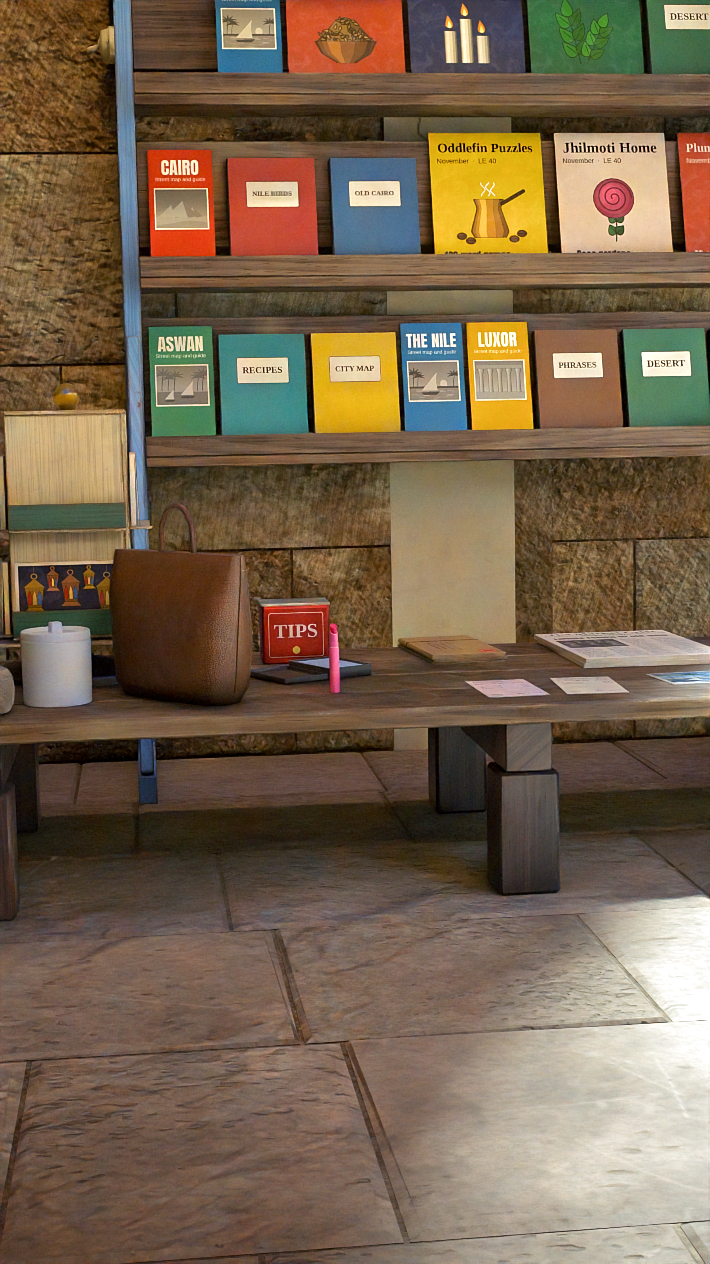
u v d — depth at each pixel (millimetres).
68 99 3068
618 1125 1511
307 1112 1553
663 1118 1524
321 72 3008
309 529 3203
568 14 3072
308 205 3044
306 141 3073
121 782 3011
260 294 3144
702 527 3290
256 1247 1304
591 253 3045
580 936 2064
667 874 2336
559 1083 1609
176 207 3028
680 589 3298
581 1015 1791
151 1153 1472
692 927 2092
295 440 3021
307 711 2171
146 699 2294
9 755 2284
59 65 3060
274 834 2607
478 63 3041
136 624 2279
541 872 2244
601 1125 1511
